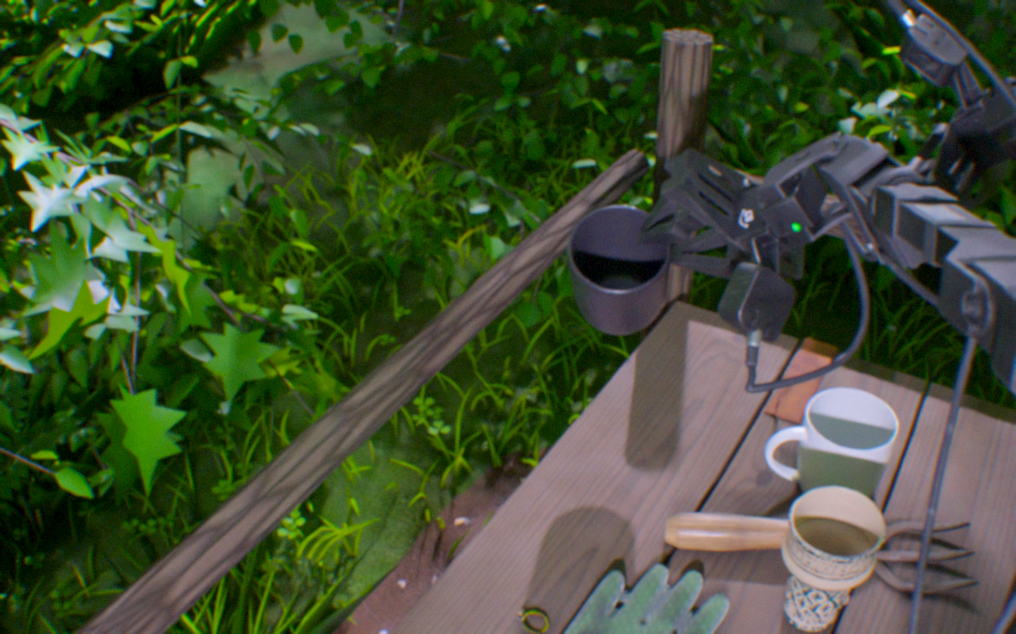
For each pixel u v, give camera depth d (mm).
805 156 689
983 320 387
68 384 2126
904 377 1013
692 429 955
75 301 1363
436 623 763
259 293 2055
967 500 849
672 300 1196
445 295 2538
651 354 1060
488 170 2857
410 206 2645
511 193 2357
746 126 2865
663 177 1109
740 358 1050
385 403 795
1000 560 781
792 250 781
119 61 3290
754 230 718
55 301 1383
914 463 898
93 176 1614
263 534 697
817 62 2623
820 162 670
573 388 2213
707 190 728
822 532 740
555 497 882
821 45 2798
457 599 784
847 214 686
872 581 777
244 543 676
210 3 3309
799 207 681
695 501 871
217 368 1644
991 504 841
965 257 418
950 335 2296
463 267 2698
